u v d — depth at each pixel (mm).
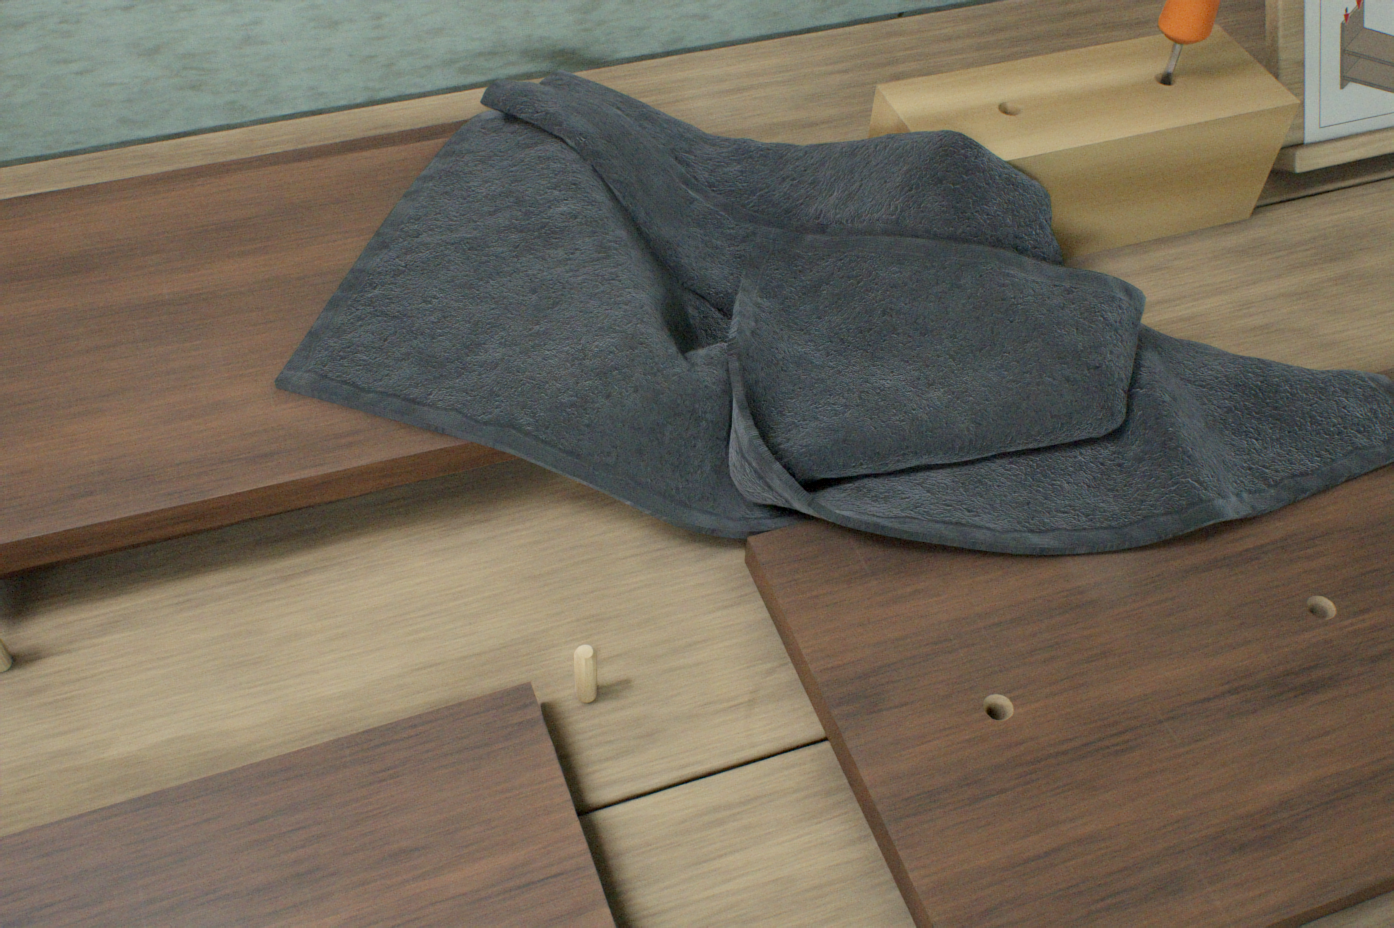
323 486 514
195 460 510
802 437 553
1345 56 710
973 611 518
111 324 555
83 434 516
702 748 494
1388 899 467
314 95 748
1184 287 668
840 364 577
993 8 827
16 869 439
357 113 734
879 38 801
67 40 680
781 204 662
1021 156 615
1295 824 466
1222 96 652
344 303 562
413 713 499
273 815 454
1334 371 594
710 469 551
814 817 478
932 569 531
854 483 560
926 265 584
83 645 512
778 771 489
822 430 553
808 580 525
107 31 684
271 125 724
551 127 628
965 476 556
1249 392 587
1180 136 641
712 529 539
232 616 523
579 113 638
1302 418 580
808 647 505
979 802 467
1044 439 555
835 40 798
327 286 574
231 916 431
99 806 471
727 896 459
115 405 526
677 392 537
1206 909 445
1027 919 441
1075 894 447
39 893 434
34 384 532
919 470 564
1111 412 556
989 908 443
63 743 486
